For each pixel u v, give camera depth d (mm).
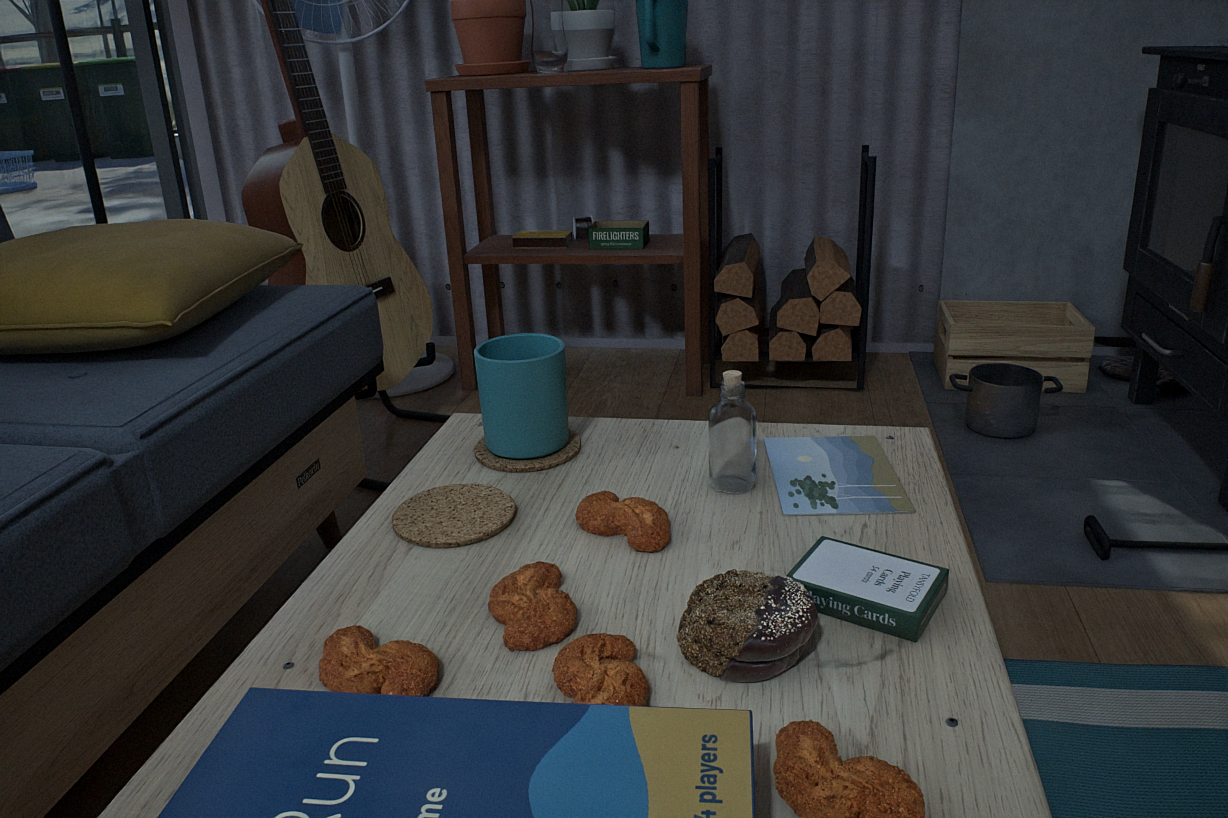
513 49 1973
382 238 1801
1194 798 931
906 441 849
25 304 1047
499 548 701
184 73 2352
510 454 829
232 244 1241
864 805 439
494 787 408
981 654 556
